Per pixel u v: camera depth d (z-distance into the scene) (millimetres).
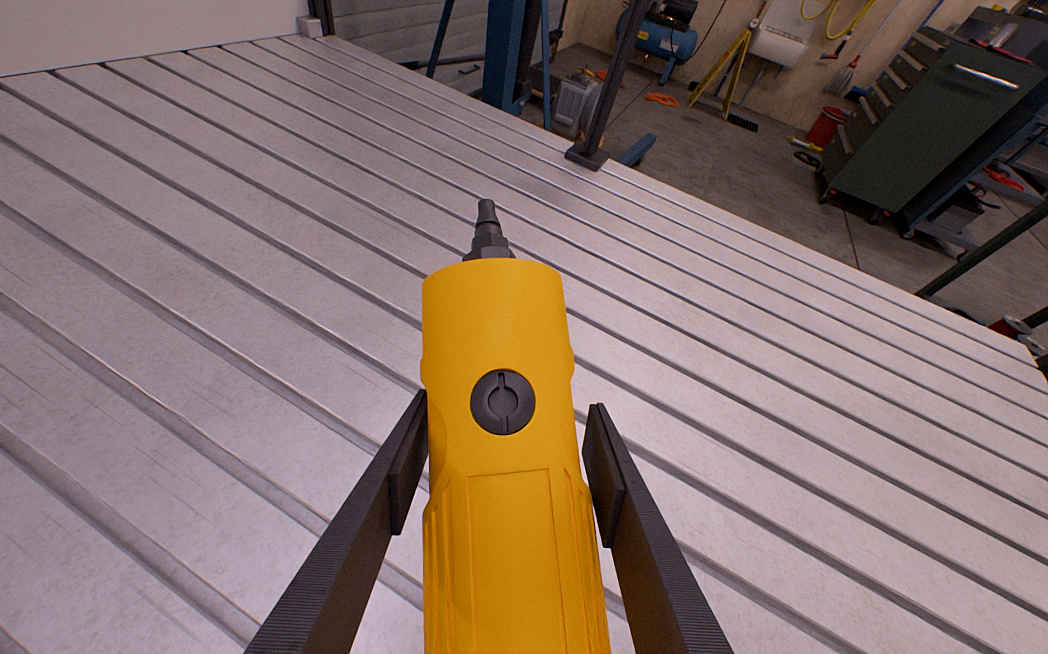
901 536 320
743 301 485
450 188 498
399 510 78
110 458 235
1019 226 1417
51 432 237
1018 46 2362
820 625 259
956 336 528
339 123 543
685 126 3151
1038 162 4071
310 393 287
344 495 249
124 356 275
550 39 3199
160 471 236
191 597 209
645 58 3723
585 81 1971
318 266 374
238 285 349
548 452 78
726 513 295
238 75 570
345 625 58
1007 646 276
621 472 80
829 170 2692
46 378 256
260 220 390
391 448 80
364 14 1576
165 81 517
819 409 386
